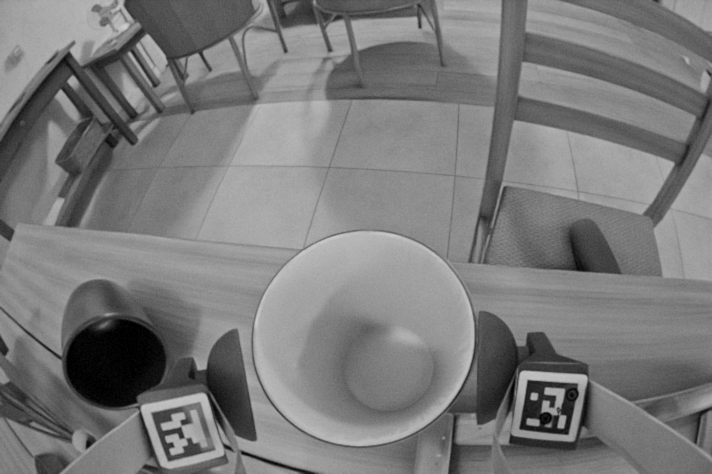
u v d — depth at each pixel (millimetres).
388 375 202
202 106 1664
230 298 252
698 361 156
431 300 151
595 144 1127
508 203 581
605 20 1567
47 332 274
